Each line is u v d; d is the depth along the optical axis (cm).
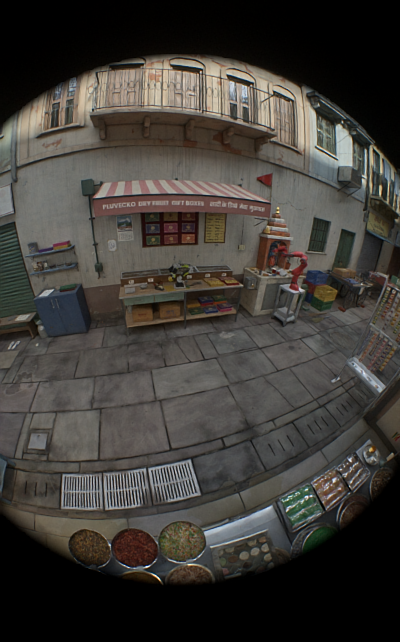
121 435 176.6
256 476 137.5
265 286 355.8
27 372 240.4
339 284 515.7
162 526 101.9
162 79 161.0
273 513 68.4
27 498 97.2
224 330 346.4
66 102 152.9
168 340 320.9
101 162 228.6
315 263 434.8
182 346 307.1
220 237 344.7
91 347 300.9
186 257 352.3
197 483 136.3
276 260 365.6
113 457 154.7
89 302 350.5
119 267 331.0
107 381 240.7
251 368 262.2
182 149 245.0
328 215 364.9
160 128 217.7
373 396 188.5
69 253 292.6
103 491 134.5
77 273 315.1
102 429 180.6
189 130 217.1
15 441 146.0
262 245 361.4
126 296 285.0
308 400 205.7
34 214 238.8
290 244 387.6
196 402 216.2
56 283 312.5
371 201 357.2
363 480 63.0
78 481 128.5
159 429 185.3
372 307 445.4
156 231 311.0
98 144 208.3
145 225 302.0
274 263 388.7
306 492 70.5
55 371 248.9
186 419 196.5
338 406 189.4
